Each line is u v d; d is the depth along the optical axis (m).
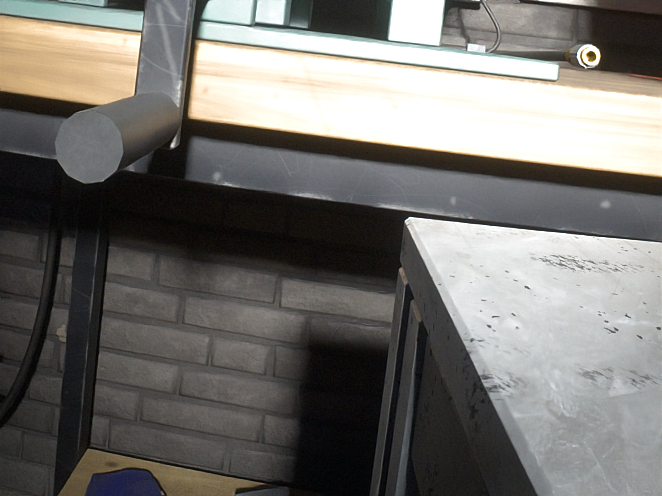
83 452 0.951
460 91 0.285
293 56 0.294
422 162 0.320
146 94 0.244
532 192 0.314
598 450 0.083
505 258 0.163
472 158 0.317
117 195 1.023
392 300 0.976
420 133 0.286
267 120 0.292
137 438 1.003
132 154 0.202
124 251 1.019
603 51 0.967
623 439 0.086
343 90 0.290
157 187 1.018
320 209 0.995
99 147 0.192
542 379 0.102
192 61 0.297
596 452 0.083
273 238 1.000
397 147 0.289
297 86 0.292
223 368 1.000
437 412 0.134
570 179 0.313
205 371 1.000
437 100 0.286
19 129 0.339
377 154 0.322
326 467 0.975
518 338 0.117
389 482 0.164
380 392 0.973
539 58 0.839
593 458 0.081
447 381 0.123
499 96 0.283
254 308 0.997
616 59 0.961
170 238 1.012
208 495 0.898
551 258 0.167
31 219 1.034
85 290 0.938
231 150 0.329
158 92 0.257
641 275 0.159
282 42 0.308
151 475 0.909
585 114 0.280
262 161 0.327
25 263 1.036
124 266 1.017
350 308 0.982
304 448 0.979
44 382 1.021
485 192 0.316
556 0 0.954
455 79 0.285
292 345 0.993
